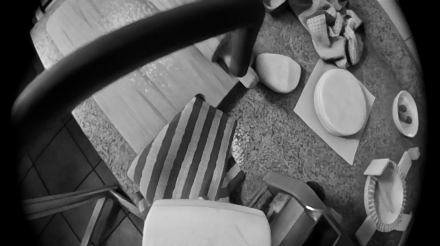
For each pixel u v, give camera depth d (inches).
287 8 15.52
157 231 3.26
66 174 43.13
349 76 14.48
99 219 42.81
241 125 13.57
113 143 12.31
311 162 13.85
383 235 13.83
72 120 45.08
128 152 12.36
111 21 12.72
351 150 14.31
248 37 2.13
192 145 11.98
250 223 3.45
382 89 15.76
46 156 42.93
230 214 3.52
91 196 31.99
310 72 14.90
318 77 14.90
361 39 16.04
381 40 15.18
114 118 11.86
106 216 43.14
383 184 14.31
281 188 10.03
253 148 13.45
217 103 12.84
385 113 15.44
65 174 43.09
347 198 13.84
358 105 14.22
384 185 14.31
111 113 11.87
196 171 12.02
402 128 14.46
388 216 13.80
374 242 13.65
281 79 13.87
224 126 13.16
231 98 13.76
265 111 13.95
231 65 2.66
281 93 14.09
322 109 13.74
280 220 8.86
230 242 3.29
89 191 32.47
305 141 14.02
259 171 13.27
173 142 11.52
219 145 12.82
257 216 3.64
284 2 15.57
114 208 43.66
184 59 12.98
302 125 14.17
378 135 15.01
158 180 11.49
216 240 3.27
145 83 12.39
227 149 13.00
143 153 11.27
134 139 11.84
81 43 12.23
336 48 14.52
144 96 12.29
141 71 12.49
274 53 14.71
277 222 8.84
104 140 12.26
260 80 13.88
